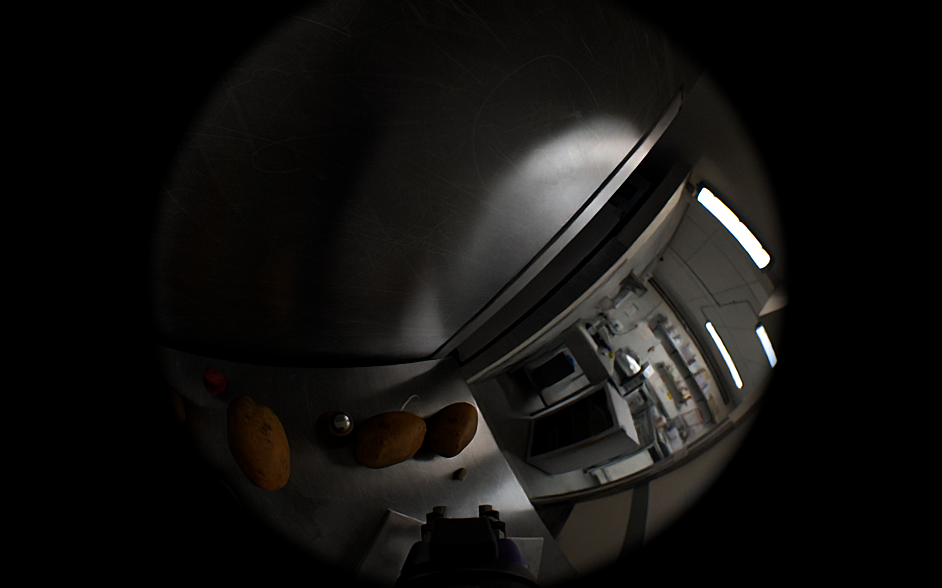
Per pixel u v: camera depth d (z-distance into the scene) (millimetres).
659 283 2948
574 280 917
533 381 1699
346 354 271
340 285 171
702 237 988
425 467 222
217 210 60
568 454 977
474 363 1271
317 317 186
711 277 1113
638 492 373
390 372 325
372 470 175
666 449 810
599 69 90
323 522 72
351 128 85
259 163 65
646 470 467
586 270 879
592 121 138
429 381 364
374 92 74
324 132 78
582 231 998
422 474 209
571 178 194
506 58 79
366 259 165
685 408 1858
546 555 110
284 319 161
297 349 207
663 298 2807
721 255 806
